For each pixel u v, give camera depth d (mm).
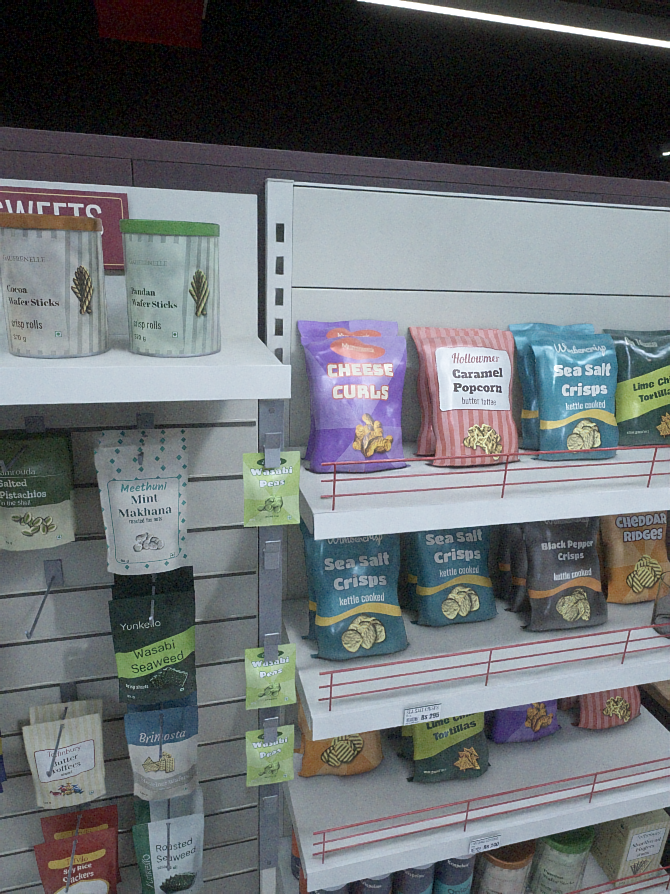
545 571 1116
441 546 1114
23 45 3962
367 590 1019
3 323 914
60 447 914
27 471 907
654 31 2220
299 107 4498
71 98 4121
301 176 978
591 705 1310
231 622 1187
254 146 4506
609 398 1078
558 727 1320
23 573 1048
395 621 1032
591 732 1319
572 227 1092
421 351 1057
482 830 1083
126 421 1009
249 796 1344
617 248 1129
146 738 1095
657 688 1421
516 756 1247
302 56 4394
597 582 1138
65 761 1073
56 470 919
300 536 1155
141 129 4285
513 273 1092
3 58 3957
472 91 4776
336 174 992
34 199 866
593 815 1138
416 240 1027
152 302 768
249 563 1154
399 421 992
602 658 1057
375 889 1104
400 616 1042
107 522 898
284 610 1156
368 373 966
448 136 4841
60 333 748
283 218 961
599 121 5119
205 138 4406
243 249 968
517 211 1056
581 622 1122
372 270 1024
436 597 1106
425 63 4622
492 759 1237
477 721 1186
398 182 1020
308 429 1088
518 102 4895
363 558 1027
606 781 1144
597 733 1317
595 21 2155
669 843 1417
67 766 1078
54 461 917
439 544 1115
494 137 4937
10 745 1150
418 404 1128
